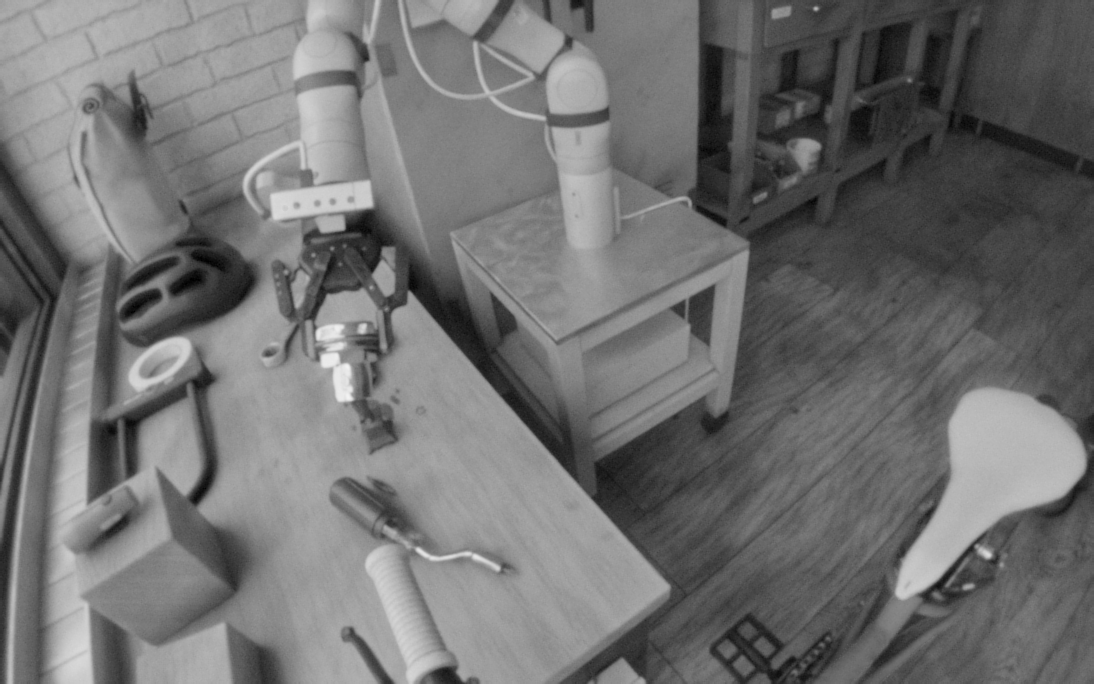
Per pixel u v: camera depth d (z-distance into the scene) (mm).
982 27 2086
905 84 1741
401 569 384
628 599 491
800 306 1584
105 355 856
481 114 1071
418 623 350
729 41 1293
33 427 691
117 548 440
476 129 1083
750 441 1260
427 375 744
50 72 931
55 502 632
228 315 917
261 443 684
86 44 949
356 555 553
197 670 410
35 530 582
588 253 983
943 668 825
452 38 956
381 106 976
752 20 1196
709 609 987
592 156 878
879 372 1358
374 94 980
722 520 1122
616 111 1254
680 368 1156
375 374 741
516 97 1095
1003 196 1932
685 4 1199
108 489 648
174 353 844
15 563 514
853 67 1515
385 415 697
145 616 461
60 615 504
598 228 967
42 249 1024
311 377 769
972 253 1680
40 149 990
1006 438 454
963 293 1540
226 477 647
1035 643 813
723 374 1149
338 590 524
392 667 463
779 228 1900
